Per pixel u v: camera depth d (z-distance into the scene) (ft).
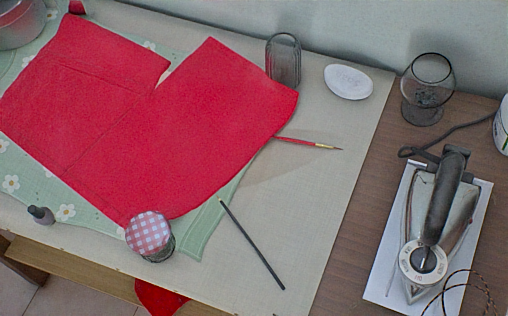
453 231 3.244
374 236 3.526
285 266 3.467
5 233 6.708
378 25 3.721
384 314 3.330
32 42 4.390
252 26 4.196
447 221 3.263
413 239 3.248
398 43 3.790
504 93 3.826
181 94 4.044
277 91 3.899
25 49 4.368
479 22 3.414
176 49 4.236
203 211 3.666
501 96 3.860
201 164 3.796
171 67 4.167
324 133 3.817
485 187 3.532
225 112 3.943
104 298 6.260
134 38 4.310
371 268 3.446
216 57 4.147
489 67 3.681
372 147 3.779
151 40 4.286
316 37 4.035
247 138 3.816
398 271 3.371
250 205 3.657
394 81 3.971
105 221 3.708
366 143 3.767
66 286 6.363
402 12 3.558
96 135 3.973
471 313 3.288
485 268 3.383
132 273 3.616
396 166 3.705
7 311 6.319
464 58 3.692
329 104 3.906
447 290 3.301
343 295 3.397
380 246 3.443
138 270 3.565
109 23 4.404
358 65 4.026
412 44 3.752
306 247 3.504
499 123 3.570
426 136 3.772
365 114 3.847
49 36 4.399
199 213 3.663
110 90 4.120
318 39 4.044
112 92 4.111
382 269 3.385
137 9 4.447
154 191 3.747
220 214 3.644
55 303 6.296
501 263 3.386
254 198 3.675
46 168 3.907
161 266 3.550
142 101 4.053
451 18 3.461
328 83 3.898
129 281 5.391
